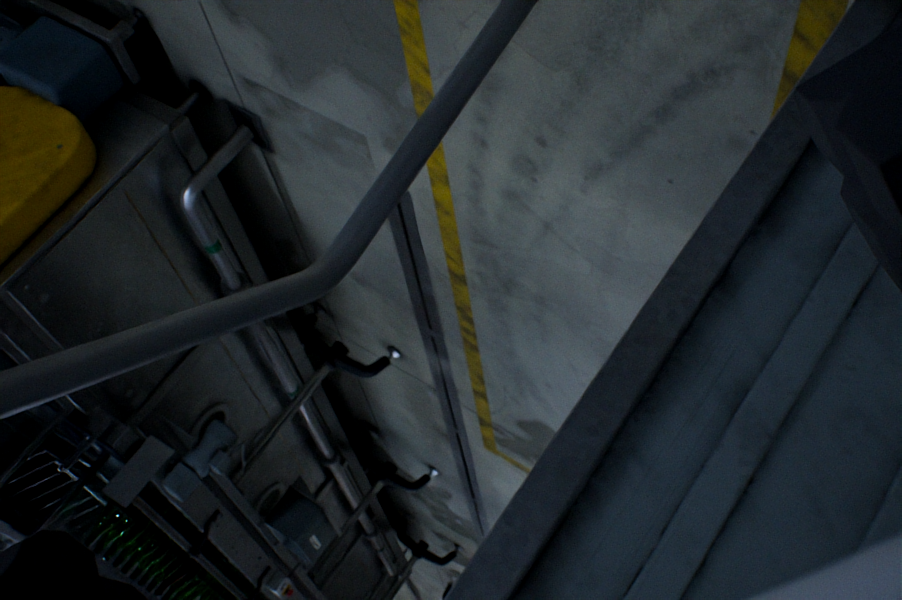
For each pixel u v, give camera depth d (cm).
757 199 114.0
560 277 319.5
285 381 475.3
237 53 329.4
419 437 563.8
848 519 97.2
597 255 295.6
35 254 323.7
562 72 239.4
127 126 346.9
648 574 95.6
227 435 388.5
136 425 406.2
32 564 8.3
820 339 106.2
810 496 98.7
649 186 254.5
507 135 273.9
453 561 784.7
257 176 402.0
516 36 239.0
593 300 318.6
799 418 102.8
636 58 221.0
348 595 723.2
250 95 348.1
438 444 552.3
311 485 581.2
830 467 99.9
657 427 103.7
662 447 102.6
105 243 346.0
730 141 224.3
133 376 393.3
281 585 513.8
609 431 101.7
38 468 468.2
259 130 365.2
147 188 350.7
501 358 401.5
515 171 285.8
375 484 596.9
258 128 365.2
